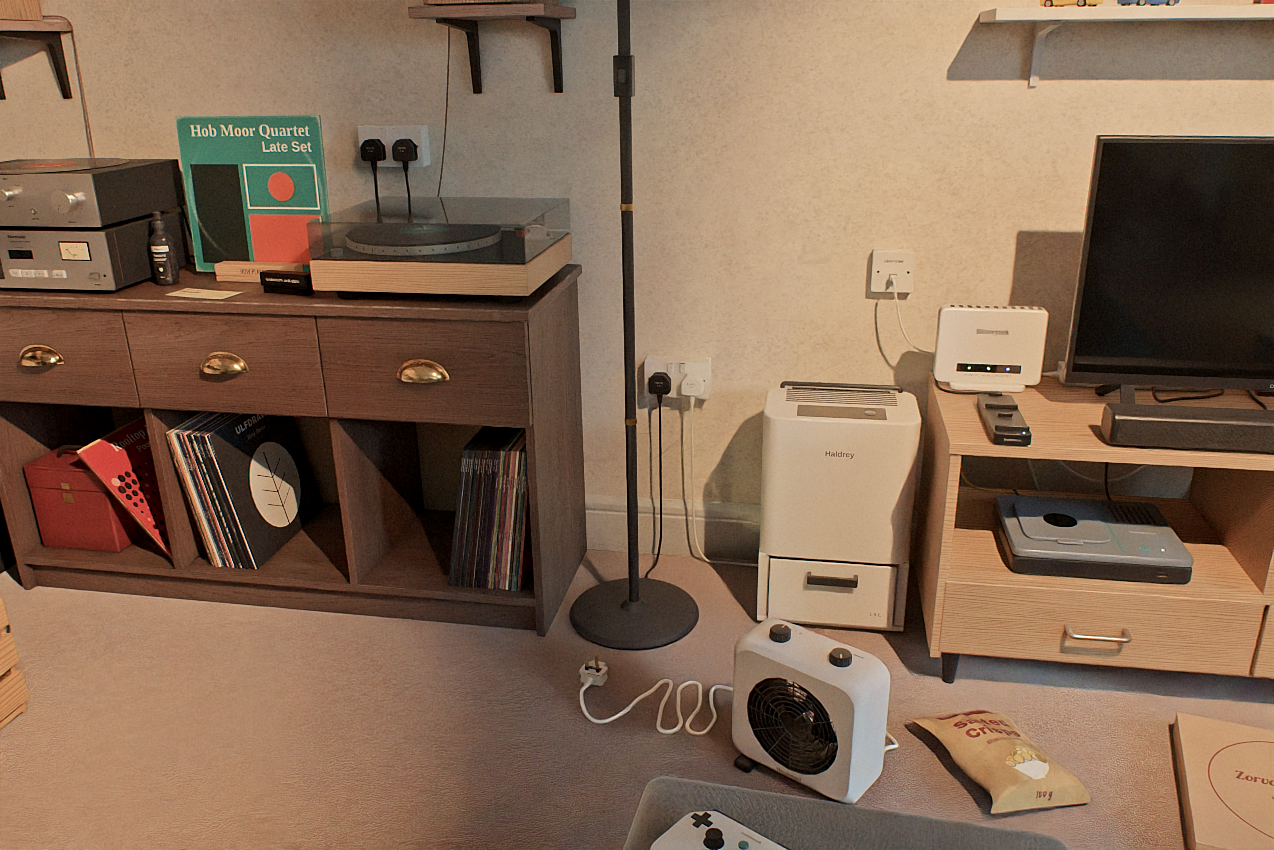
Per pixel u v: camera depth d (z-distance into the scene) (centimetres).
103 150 232.0
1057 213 200.7
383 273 184.8
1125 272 172.1
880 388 206.3
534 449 193.5
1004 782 155.0
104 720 183.3
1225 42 185.2
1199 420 161.8
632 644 202.2
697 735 177.2
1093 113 193.3
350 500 206.2
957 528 194.9
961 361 193.8
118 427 254.0
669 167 210.9
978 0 190.0
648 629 206.1
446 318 183.9
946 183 202.4
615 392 230.5
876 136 201.7
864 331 215.7
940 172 201.9
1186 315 172.8
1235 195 164.9
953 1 190.8
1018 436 166.5
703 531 237.2
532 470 195.1
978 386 193.5
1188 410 164.5
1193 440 162.5
